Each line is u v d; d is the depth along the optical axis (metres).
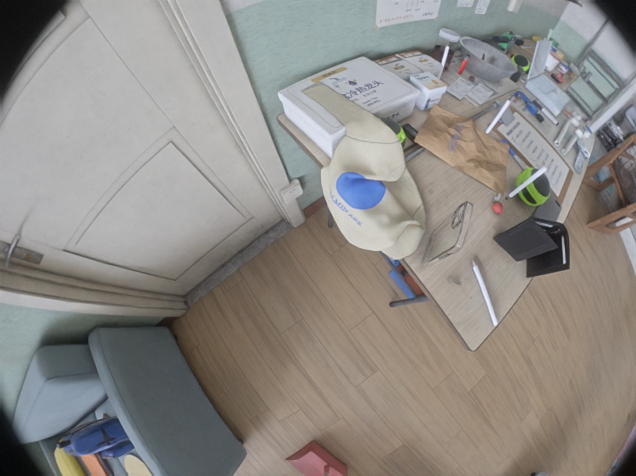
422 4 0.364
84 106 0.205
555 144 0.452
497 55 0.493
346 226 0.449
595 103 0.770
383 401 0.959
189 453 0.551
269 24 0.288
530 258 0.361
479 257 0.383
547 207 0.392
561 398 0.819
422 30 0.467
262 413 0.964
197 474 0.496
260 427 0.942
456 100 0.494
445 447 0.854
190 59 0.299
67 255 0.380
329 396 0.981
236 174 0.715
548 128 0.472
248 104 0.431
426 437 0.884
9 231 0.167
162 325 1.035
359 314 1.078
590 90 0.741
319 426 0.939
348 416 0.948
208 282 1.153
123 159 0.371
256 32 0.291
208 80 0.358
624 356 0.763
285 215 1.097
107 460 0.488
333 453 0.892
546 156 0.438
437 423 0.902
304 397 0.984
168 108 0.366
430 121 0.468
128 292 0.706
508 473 0.723
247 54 0.326
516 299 0.357
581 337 0.910
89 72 0.165
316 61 0.435
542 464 0.682
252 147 0.557
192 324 1.096
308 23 0.326
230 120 0.492
